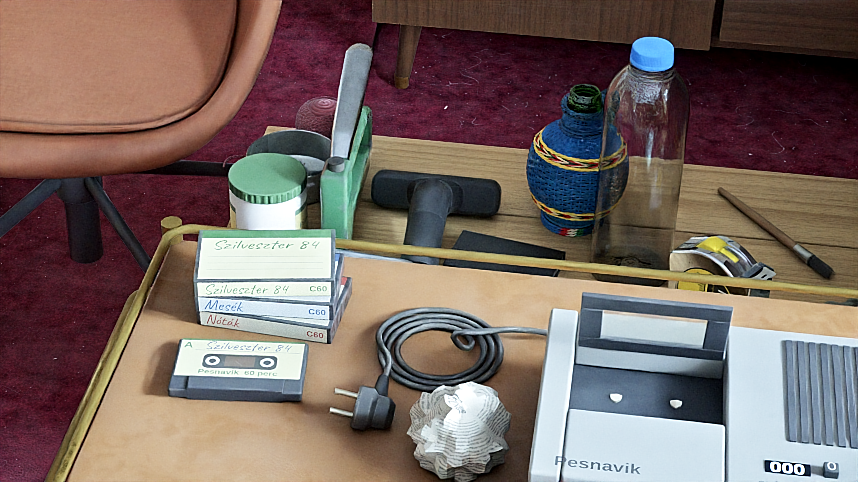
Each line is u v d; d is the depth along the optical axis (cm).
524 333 140.8
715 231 178.7
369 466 128.0
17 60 212.6
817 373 126.9
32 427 234.9
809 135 297.6
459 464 124.4
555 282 146.4
